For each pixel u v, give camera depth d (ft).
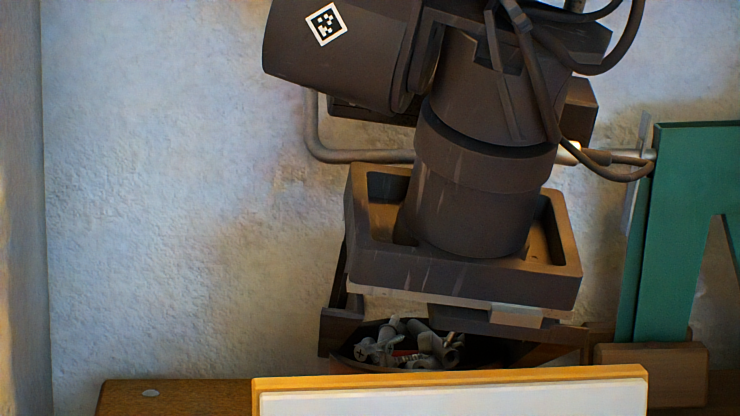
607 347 3.154
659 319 3.191
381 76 2.491
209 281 3.454
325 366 3.504
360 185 2.711
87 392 3.489
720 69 3.420
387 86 2.497
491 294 2.620
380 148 3.417
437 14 2.470
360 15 2.482
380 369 2.780
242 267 3.452
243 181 3.416
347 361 2.818
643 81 3.417
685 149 3.126
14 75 2.965
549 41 2.422
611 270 3.495
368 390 2.388
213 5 3.340
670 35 3.401
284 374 3.503
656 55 3.408
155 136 3.387
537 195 2.610
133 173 3.400
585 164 2.543
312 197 3.430
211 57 3.361
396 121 2.802
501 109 2.477
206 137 3.393
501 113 2.480
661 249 3.163
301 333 3.487
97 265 3.435
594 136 3.435
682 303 3.187
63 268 3.433
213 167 3.407
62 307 3.449
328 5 2.489
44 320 3.367
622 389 2.420
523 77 2.452
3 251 2.826
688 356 3.143
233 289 3.460
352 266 2.593
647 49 3.404
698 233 3.160
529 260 2.709
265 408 2.363
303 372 3.504
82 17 3.331
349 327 2.691
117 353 3.475
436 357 2.882
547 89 2.428
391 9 2.472
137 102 3.371
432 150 2.546
